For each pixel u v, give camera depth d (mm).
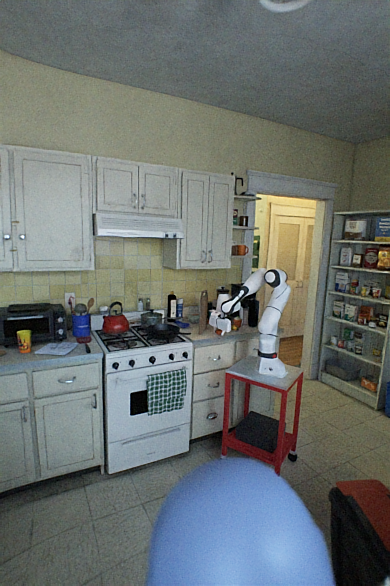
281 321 5376
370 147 3432
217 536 669
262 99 2555
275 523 690
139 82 2332
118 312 2427
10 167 1875
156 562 721
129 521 1831
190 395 2325
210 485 772
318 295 3678
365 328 3255
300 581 645
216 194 2519
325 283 3700
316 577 671
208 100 2618
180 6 1546
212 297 3034
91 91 2276
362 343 3532
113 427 2084
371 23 1666
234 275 3111
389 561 1210
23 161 1885
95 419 2068
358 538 1304
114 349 2115
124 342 2190
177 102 2580
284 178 3169
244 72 2136
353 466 2352
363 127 3054
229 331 2542
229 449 2526
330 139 3408
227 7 1542
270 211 4881
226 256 2656
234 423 2631
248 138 2939
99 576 1548
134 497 2012
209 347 2394
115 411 2073
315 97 2465
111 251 2524
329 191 3493
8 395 1802
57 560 1619
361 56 1905
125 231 2115
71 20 1692
